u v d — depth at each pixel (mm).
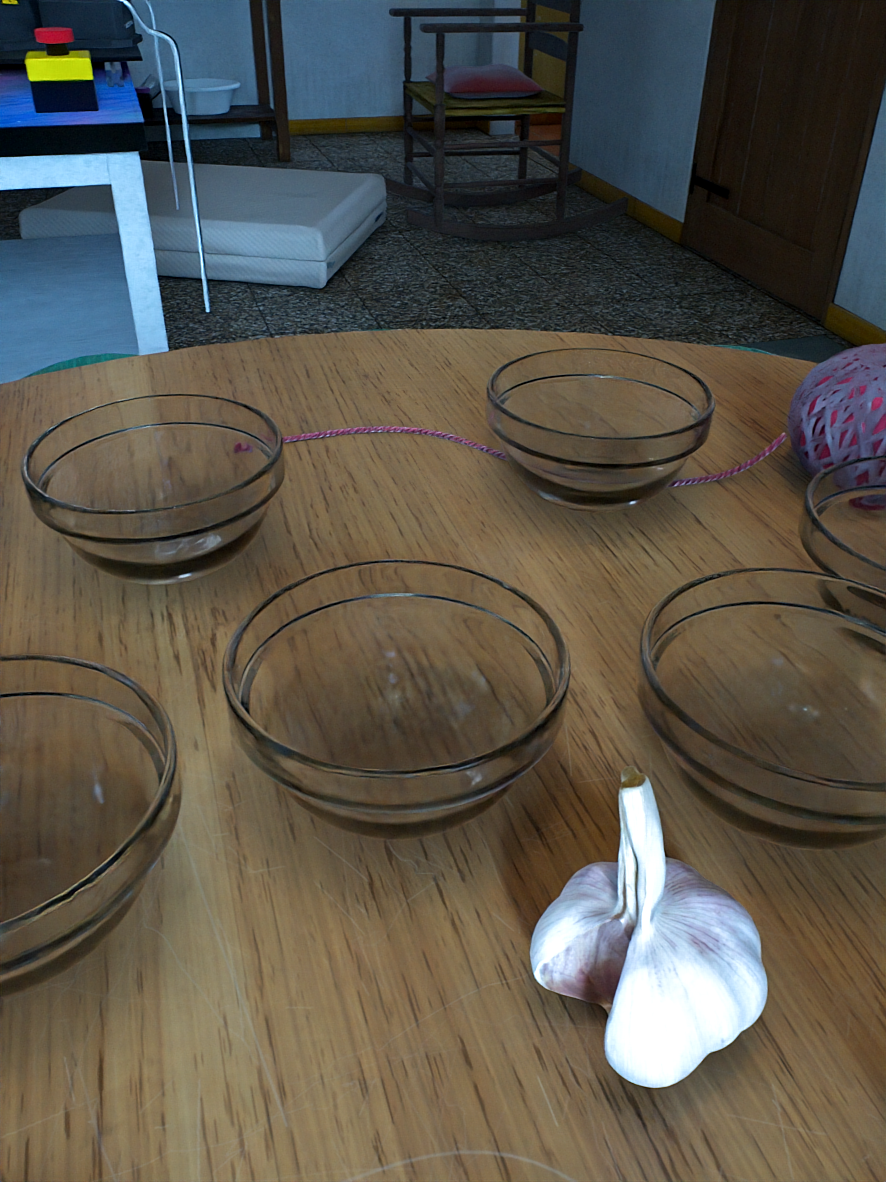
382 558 440
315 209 3160
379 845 306
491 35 4920
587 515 473
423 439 537
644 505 482
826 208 2792
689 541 455
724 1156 232
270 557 439
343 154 4714
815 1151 233
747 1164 230
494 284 3152
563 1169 229
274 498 482
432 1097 242
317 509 474
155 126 4862
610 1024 228
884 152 2549
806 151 2856
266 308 2936
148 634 392
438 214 3432
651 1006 224
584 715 357
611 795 325
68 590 416
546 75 5281
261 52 4746
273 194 3311
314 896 290
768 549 451
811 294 2912
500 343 655
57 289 2346
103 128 1080
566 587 423
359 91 5051
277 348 642
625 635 396
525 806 321
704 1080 247
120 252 2595
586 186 4170
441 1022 258
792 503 486
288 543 449
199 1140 233
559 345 654
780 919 286
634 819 235
